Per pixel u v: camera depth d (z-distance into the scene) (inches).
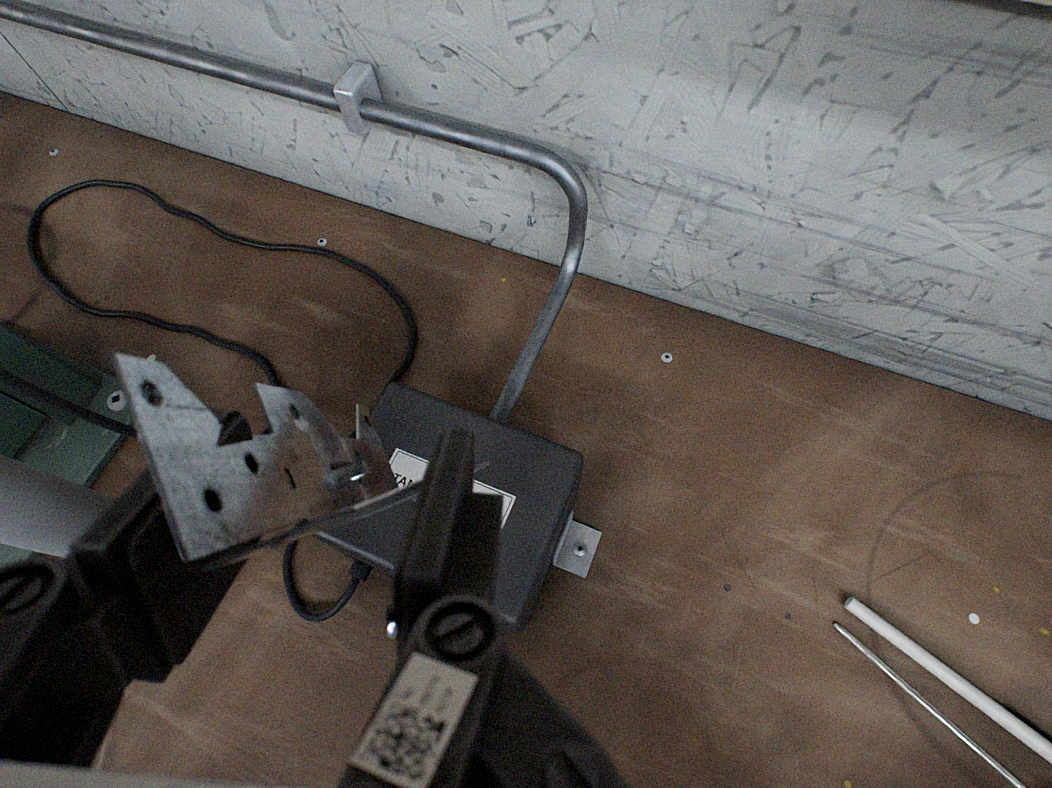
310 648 13.27
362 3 12.50
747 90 10.77
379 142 16.18
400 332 16.80
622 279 17.09
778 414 15.21
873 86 9.84
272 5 13.54
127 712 12.87
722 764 11.97
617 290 17.09
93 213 19.32
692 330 16.40
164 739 12.61
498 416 13.57
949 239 11.72
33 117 21.52
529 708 2.88
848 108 10.32
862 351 15.60
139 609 3.51
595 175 14.04
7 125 21.39
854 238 12.61
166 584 3.65
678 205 13.81
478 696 2.69
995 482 14.20
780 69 10.21
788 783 11.78
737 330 16.34
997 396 15.01
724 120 11.46
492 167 15.23
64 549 10.34
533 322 16.75
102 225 19.08
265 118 17.32
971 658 12.60
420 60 13.19
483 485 11.66
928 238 11.89
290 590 13.65
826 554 13.65
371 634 13.34
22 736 3.17
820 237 12.95
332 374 16.31
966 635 12.79
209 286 17.81
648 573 13.65
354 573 12.87
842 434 14.90
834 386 15.48
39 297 17.92
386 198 18.36
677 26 10.28
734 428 15.10
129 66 17.82
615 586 13.55
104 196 19.63
